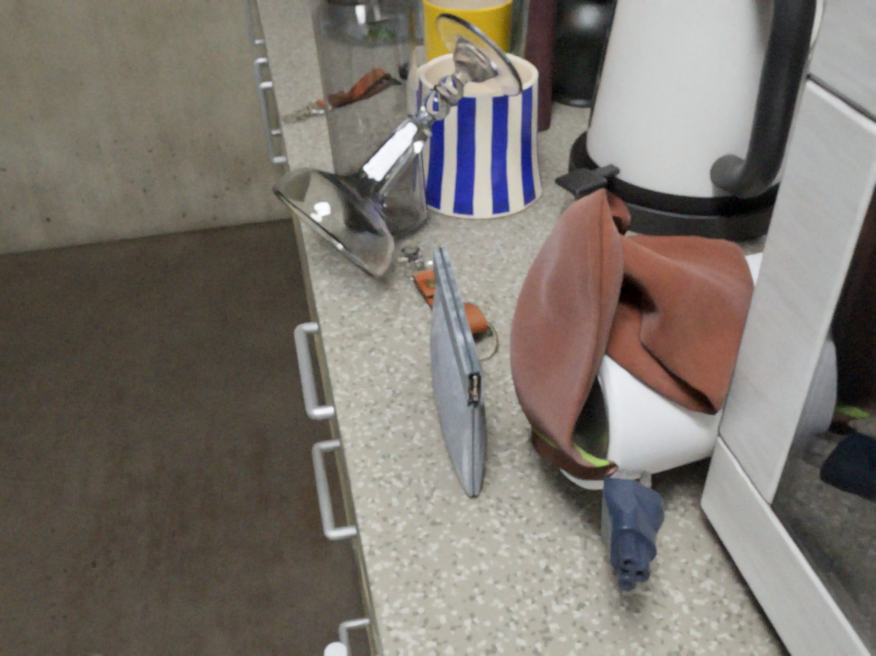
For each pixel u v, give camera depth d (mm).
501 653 370
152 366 1931
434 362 460
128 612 1430
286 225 2405
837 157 275
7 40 2000
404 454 463
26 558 1520
